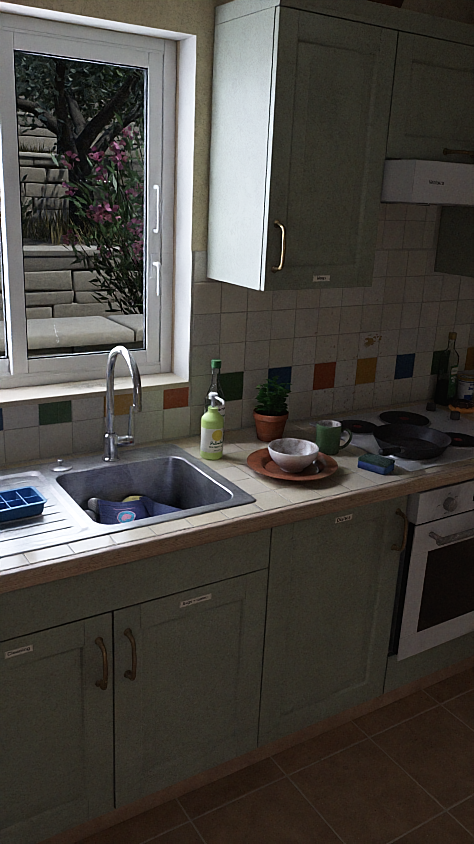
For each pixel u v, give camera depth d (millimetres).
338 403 2679
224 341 2335
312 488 1999
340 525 2038
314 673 2163
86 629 1681
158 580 1752
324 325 2537
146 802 2027
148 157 2163
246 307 2343
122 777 1872
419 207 2615
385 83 1991
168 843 1941
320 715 2234
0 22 1850
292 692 2135
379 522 2131
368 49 1931
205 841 1953
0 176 1979
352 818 2046
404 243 2626
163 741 1915
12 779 1692
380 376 2755
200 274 2219
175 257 2280
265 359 2443
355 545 2097
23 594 1568
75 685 1718
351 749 2301
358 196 2061
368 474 2119
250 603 1938
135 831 1972
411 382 2855
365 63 1943
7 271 2042
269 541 1910
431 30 2016
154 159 2175
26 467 2042
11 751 1669
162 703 1874
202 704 1952
